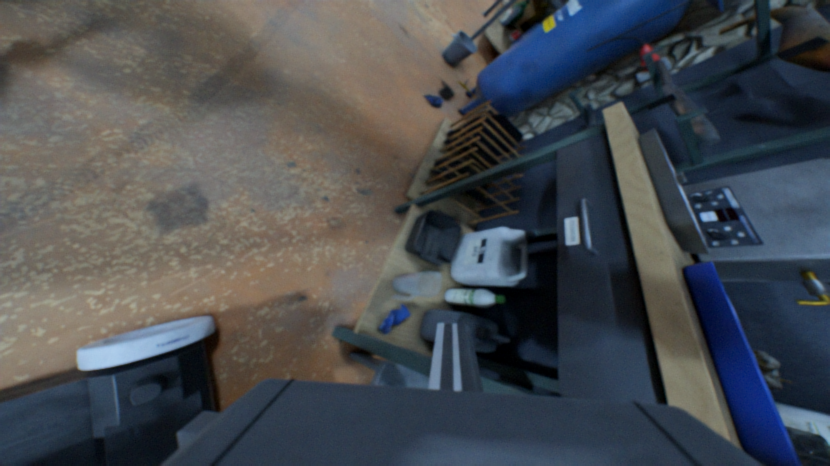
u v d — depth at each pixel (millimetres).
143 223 646
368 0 1544
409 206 1107
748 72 951
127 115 685
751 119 844
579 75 1455
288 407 51
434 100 1636
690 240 403
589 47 1287
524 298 1018
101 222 601
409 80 1579
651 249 326
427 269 1014
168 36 802
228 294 714
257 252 789
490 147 1674
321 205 969
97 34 694
